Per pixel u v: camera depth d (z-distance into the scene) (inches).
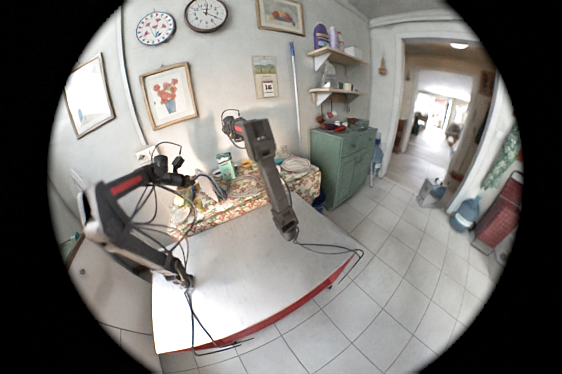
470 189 29.05
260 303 12.05
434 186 44.76
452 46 24.34
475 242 22.59
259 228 22.39
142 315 13.84
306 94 42.15
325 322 22.79
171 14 11.92
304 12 26.05
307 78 39.39
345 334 18.93
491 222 15.85
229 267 16.22
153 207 29.46
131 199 24.50
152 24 10.79
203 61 22.66
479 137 37.12
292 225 19.07
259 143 15.34
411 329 13.72
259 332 21.53
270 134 15.91
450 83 81.97
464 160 52.88
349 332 19.13
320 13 28.05
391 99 52.69
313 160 54.97
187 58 20.26
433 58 46.46
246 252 18.44
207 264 16.36
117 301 10.00
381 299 24.31
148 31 11.25
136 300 15.47
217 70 25.56
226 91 29.38
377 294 25.95
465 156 51.61
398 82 45.05
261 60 29.51
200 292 12.53
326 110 50.04
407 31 27.31
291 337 20.27
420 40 26.54
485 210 22.05
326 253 17.08
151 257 8.76
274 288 13.71
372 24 37.46
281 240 20.06
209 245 19.36
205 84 25.76
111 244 4.89
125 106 16.54
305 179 31.94
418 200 52.25
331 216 55.50
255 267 16.33
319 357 14.93
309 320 23.88
